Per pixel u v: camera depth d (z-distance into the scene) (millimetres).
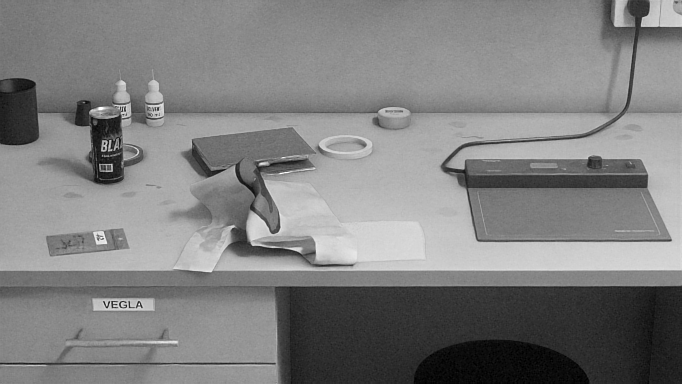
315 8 2996
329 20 3005
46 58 3030
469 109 3071
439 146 2903
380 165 2817
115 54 3028
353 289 3212
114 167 2724
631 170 2714
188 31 3012
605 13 3001
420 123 3014
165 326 2479
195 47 3023
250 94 3058
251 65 3037
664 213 2622
